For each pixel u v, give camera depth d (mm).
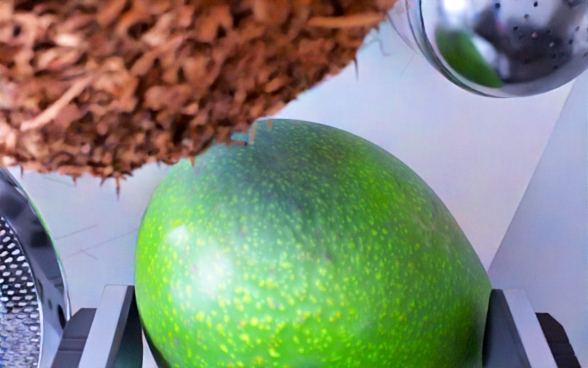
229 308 162
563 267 260
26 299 187
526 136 246
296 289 162
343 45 87
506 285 264
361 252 167
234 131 110
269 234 163
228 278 162
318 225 165
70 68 73
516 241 261
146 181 218
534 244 260
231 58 73
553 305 263
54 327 191
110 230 220
